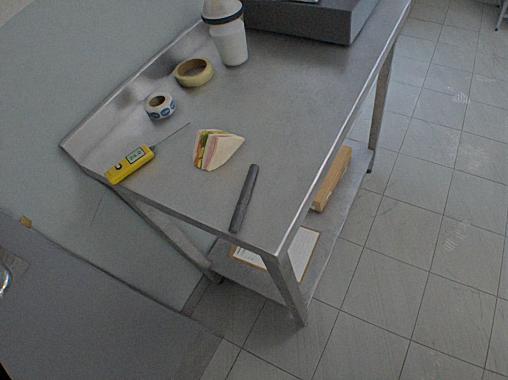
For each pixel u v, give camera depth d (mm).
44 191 570
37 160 539
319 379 1108
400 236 1418
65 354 508
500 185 1534
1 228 356
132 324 672
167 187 558
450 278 1288
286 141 603
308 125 624
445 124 1801
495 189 1523
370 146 1455
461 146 1697
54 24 487
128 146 628
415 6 2654
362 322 1217
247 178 537
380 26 824
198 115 665
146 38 686
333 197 1333
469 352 1114
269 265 604
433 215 1467
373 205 1523
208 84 727
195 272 1217
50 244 435
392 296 1267
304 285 1125
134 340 694
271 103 670
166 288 1065
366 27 825
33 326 433
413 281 1295
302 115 642
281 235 487
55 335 479
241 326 1240
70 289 490
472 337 1144
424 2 2693
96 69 598
